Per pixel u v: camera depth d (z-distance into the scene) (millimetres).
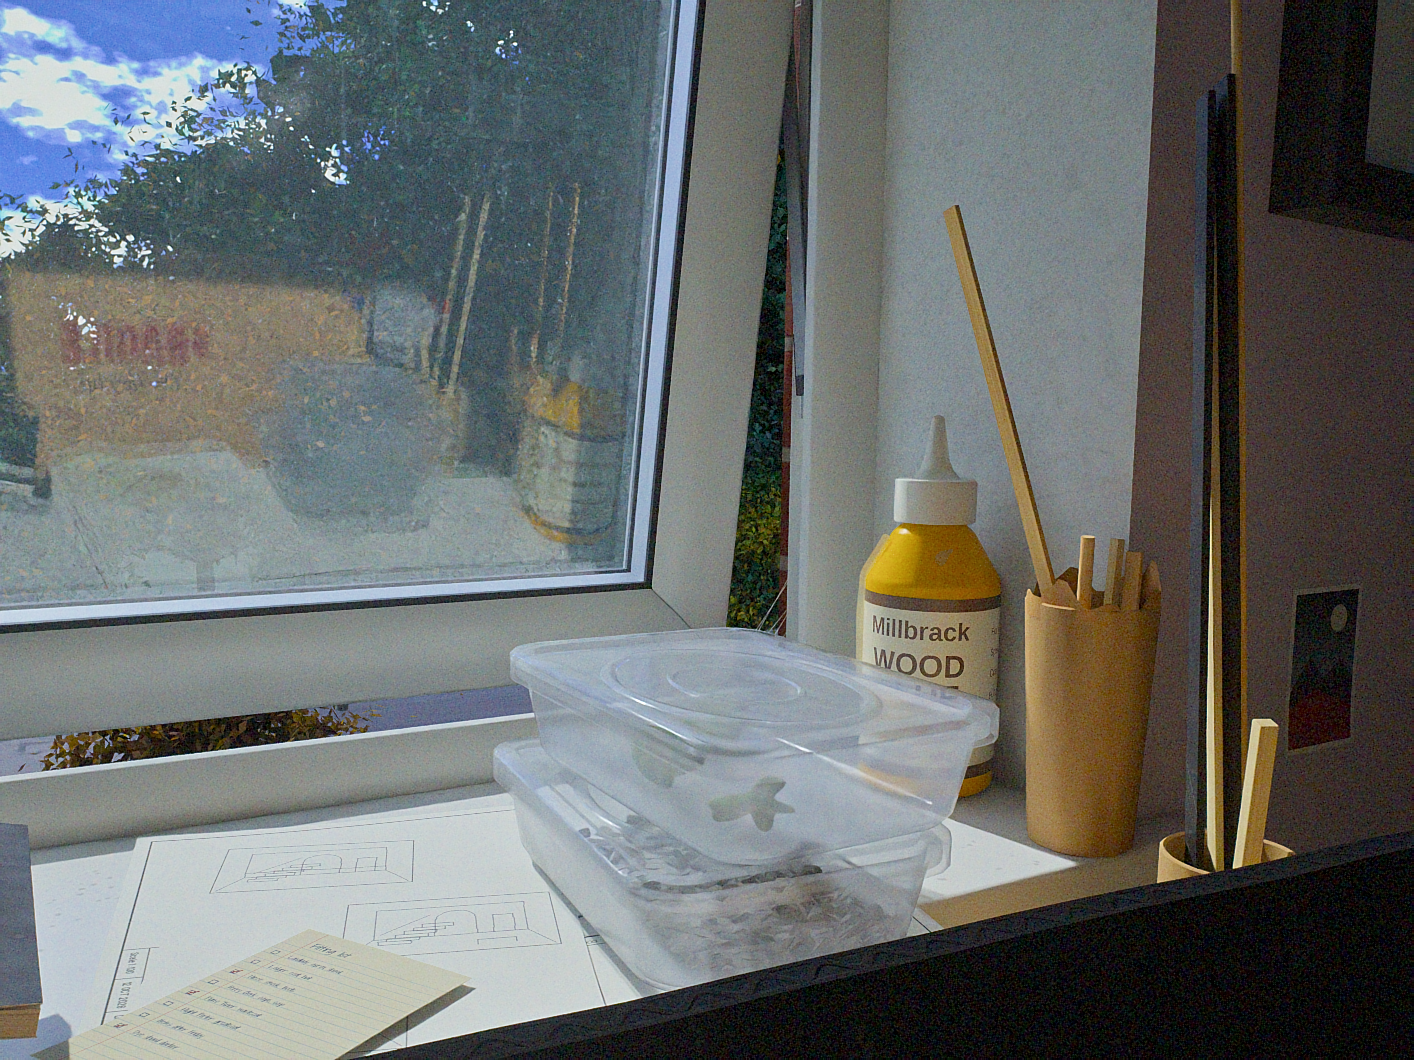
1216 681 401
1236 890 148
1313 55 547
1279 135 564
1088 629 501
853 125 678
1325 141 543
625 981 397
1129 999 140
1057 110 572
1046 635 512
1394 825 685
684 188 724
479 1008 372
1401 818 688
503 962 405
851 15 671
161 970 391
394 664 704
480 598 734
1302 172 554
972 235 629
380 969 391
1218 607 401
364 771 577
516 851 507
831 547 706
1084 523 569
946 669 578
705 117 713
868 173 686
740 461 784
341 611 692
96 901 454
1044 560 534
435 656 715
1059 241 575
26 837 394
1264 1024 154
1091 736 507
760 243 746
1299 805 635
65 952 411
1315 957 158
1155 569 523
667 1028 108
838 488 702
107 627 630
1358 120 544
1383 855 163
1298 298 589
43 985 388
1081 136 560
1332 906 159
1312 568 618
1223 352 399
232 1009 362
